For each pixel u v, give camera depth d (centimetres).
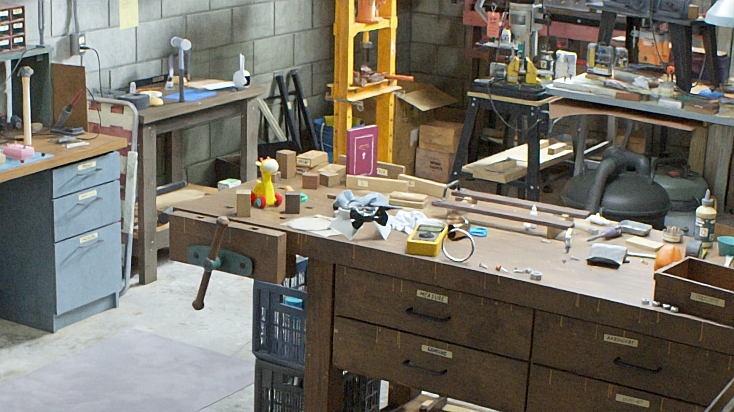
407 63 895.7
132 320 591.9
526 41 667.7
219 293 624.6
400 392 468.1
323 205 430.3
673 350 343.1
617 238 398.2
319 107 819.9
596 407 362.4
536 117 647.7
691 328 332.5
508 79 655.4
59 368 540.1
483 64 864.0
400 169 453.6
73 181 562.9
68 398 512.2
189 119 641.3
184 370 537.4
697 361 339.4
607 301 345.9
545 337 366.7
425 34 884.0
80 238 574.3
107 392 517.3
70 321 586.7
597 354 357.9
